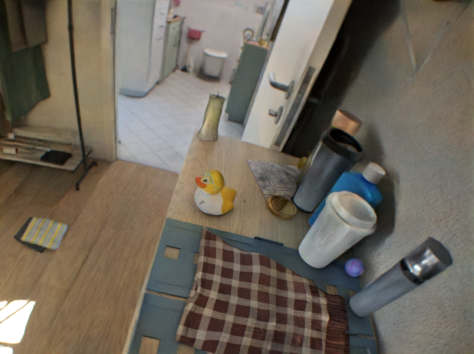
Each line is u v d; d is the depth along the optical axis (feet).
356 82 1.942
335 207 1.169
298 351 1.118
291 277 1.361
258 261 1.346
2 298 3.886
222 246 1.372
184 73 12.086
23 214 4.939
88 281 4.380
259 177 1.911
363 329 1.280
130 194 5.827
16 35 3.036
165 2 7.089
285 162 2.157
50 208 5.159
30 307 3.910
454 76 0.922
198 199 1.461
